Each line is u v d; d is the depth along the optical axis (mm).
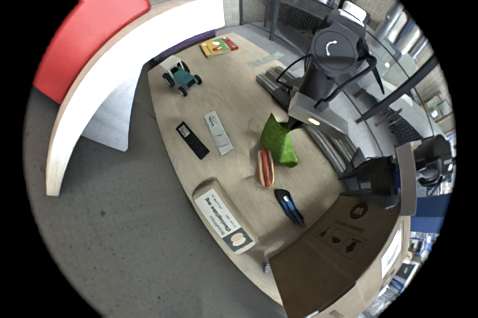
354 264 93
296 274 181
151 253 119
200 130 453
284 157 384
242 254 331
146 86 505
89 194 74
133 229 122
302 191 384
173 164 421
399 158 58
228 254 332
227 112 469
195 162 422
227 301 135
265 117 459
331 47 77
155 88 532
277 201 380
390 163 84
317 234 280
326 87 150
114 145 163
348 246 150
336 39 68
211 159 423
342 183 381
